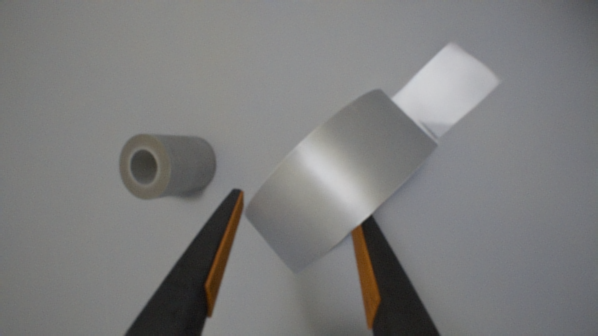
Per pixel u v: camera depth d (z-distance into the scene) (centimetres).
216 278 9.8
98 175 27.6
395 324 8.2
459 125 18.1
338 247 21.0
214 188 23.8
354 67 19.7
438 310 19.2
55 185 29.6
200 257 9.8
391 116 12.7
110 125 26.7
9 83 30.8
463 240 18.4
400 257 19.7
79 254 29.2
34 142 30.1
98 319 29.1
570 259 16.8
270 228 13.0
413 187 19.1
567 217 16.7
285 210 12.1
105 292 28.5
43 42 28.7
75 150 28.4
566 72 16.2
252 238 23.0
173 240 25.4
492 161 17.6
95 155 27.6
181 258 9.7
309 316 22.0
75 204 28.9
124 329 28.0
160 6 24.2
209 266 9.6
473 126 17.8
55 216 29.9
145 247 26.5
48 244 30.6
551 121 16.6
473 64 17.6
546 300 17.3
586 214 16.4
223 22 22.5
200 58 23.3
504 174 17.5
